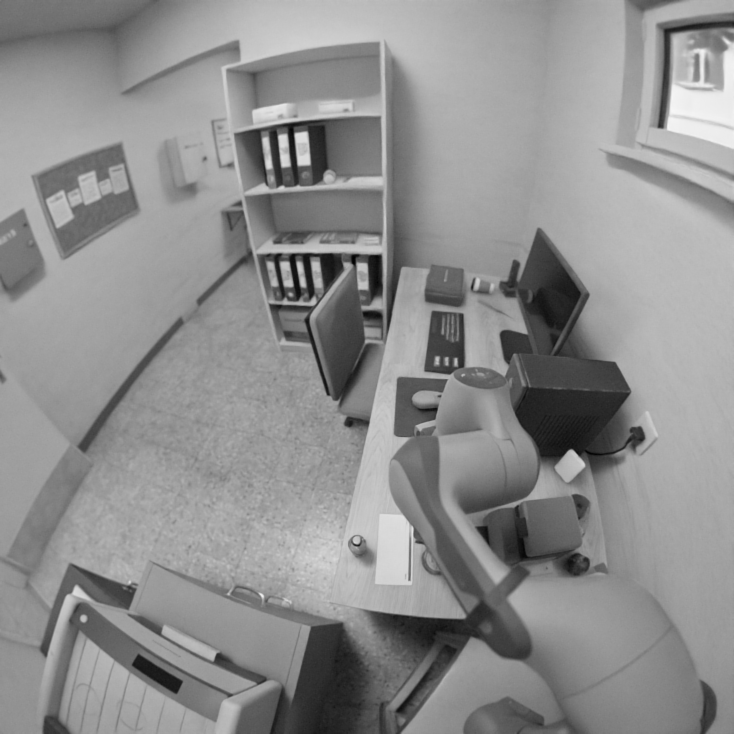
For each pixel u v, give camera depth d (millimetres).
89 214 1354
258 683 350
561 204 1095
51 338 1254
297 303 1905
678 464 417
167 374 2096
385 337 1964
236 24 938
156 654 278
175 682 237
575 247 1001
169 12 791
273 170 1335
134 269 1905
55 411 1300
